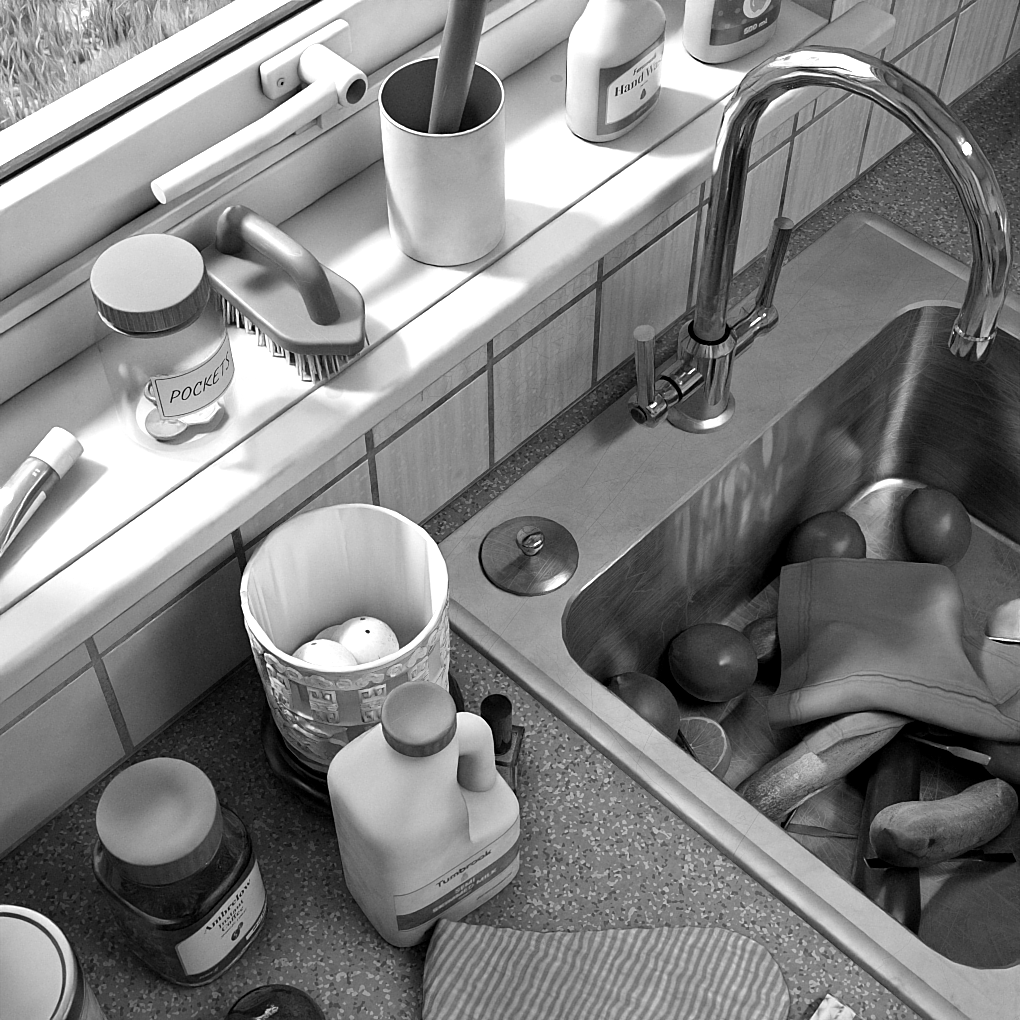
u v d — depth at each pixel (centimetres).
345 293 97.7
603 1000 94.9
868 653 124.9
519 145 111.6
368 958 97.3
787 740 129.2
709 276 112.0
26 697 94.0
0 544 89.4
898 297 131.0
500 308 102.2
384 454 108.2
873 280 132.2
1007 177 140.2
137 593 90.3
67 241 95.7
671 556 122.0
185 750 106.1
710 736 124.7
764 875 100.1
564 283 106.0
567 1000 94.9
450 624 111.7
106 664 98.1
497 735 99.2
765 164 125.5
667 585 124.3
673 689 132.1
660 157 110.7
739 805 103.2
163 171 98.3
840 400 130.5
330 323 96.1
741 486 124.8
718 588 132.3
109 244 96.9
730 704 131.2
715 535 126.1
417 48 108.5
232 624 106.1
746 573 135.1
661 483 119.3
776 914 98.9
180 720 107.4
